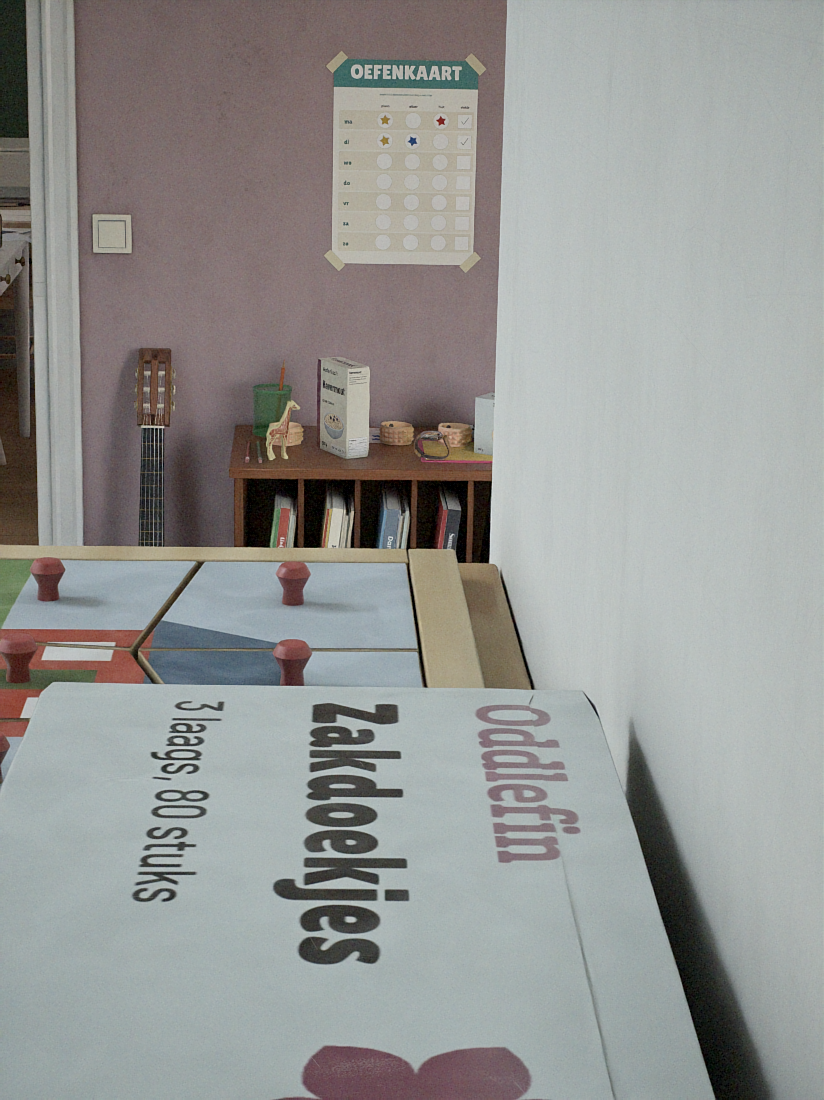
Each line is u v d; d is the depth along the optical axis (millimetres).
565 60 594
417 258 4758
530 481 677
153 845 383
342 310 4783
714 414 371
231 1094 303
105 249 4719
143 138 4670
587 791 411
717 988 364
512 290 743
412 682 625
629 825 396
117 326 4773
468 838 389
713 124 375
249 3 4605
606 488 504
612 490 494
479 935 352
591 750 432
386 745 431
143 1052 313
